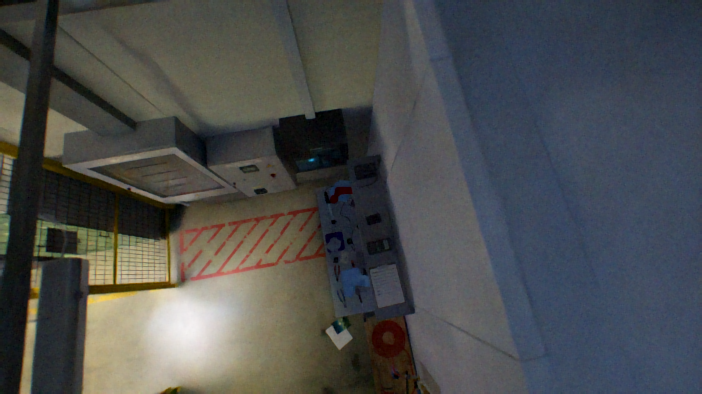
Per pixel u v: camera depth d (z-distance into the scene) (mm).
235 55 1703
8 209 2100
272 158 2489
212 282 3731
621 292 1065
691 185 1170
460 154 950
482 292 949
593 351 1015
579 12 1396
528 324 816
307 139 2366
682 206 1147
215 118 2260
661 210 1143
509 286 843
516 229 1126
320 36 1682
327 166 2791
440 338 1591
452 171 1019
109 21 1372
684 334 1028
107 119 1920
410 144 1500
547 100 1272
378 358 2686
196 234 3892
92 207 2808
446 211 1149
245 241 3865
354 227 2984
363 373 3455
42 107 973
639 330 1031
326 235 2978
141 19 1391
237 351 3522
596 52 1336
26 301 826
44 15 1048
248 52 1699
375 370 2661
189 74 1779
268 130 2498
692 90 1283
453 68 1036
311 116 2381
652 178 1178
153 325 3601
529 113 1256
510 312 825
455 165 984
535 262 1094
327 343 3541
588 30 1368
